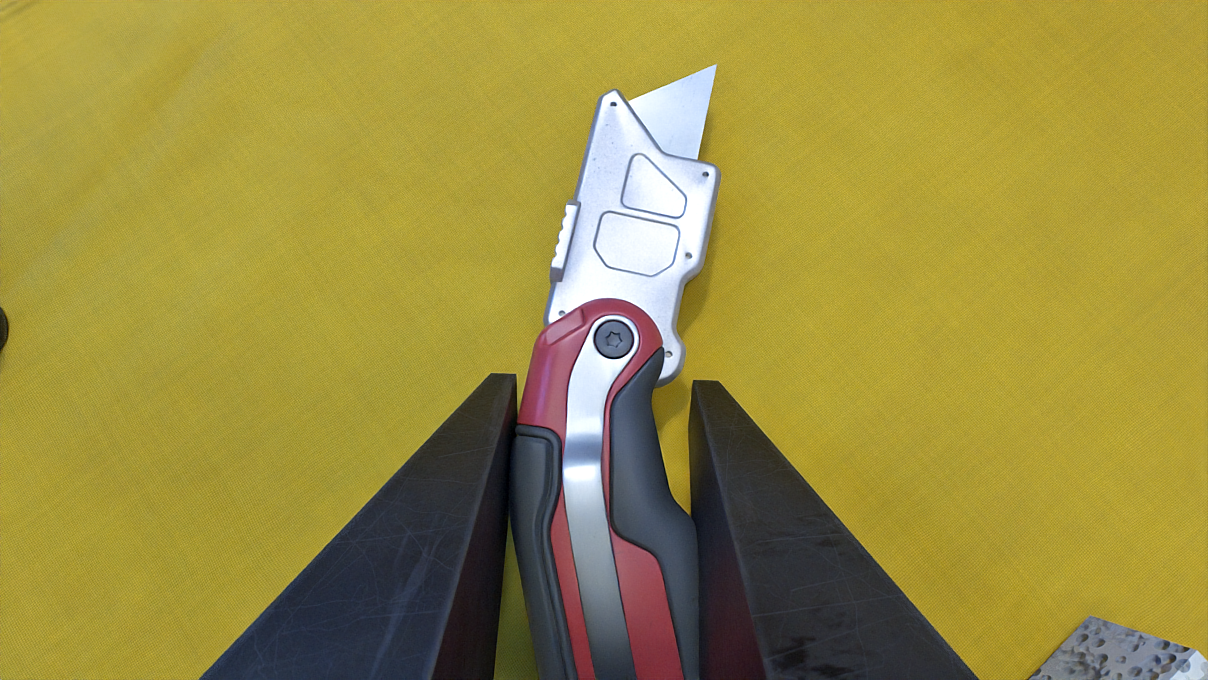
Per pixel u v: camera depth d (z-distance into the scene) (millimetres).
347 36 147
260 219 138
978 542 124
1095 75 145
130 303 134
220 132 142
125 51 146
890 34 147
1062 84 145
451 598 70
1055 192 139
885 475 126
